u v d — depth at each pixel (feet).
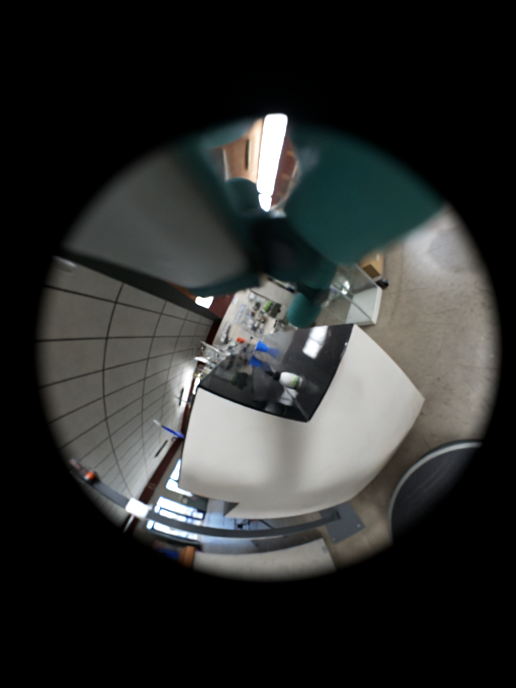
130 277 2.834
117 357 4.101
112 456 3.181
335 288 2.464
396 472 0.844
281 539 1.184
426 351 1.258
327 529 0.863
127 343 4.679
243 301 14.819
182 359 13.743
